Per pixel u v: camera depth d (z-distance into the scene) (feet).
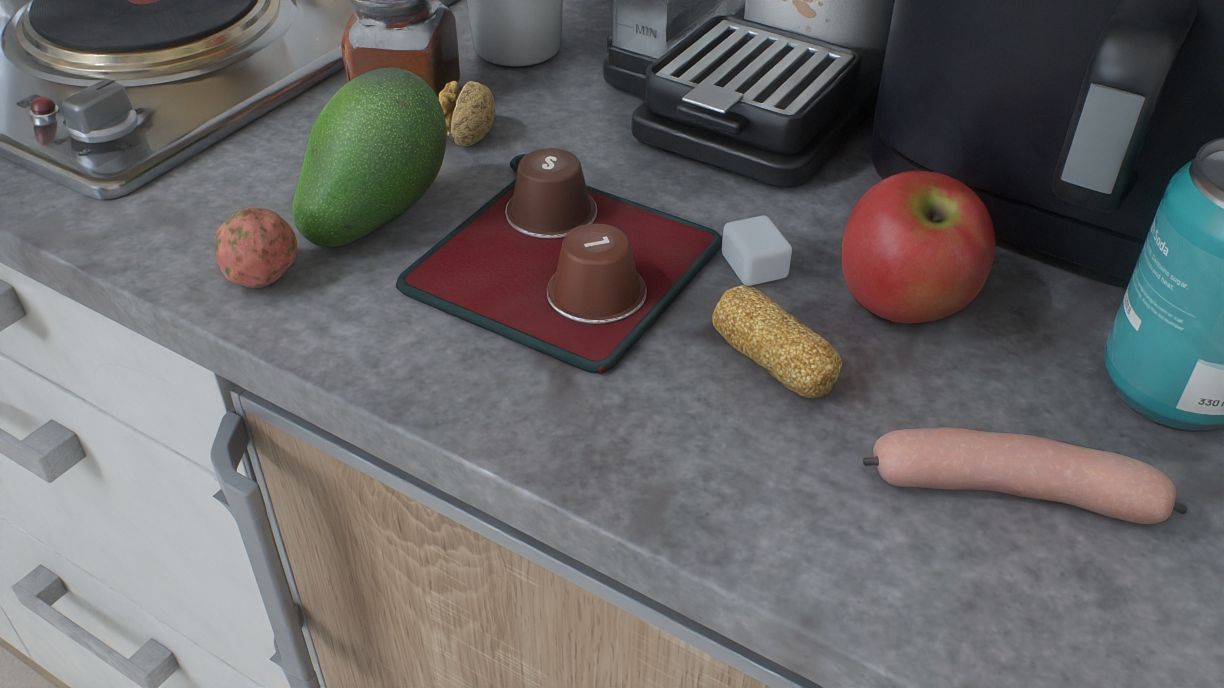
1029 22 1.656
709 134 2.075
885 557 1.438
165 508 2.464
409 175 1.830
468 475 1.564
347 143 1.786
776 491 1.519
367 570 2.090
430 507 1.813
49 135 2.126
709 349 1.731
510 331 1.731
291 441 1.955
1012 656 1.331
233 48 2.368
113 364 2.170
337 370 1.688
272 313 1.785
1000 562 1.434
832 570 1.422
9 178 2.062
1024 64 1.695
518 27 2.323
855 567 1.426
